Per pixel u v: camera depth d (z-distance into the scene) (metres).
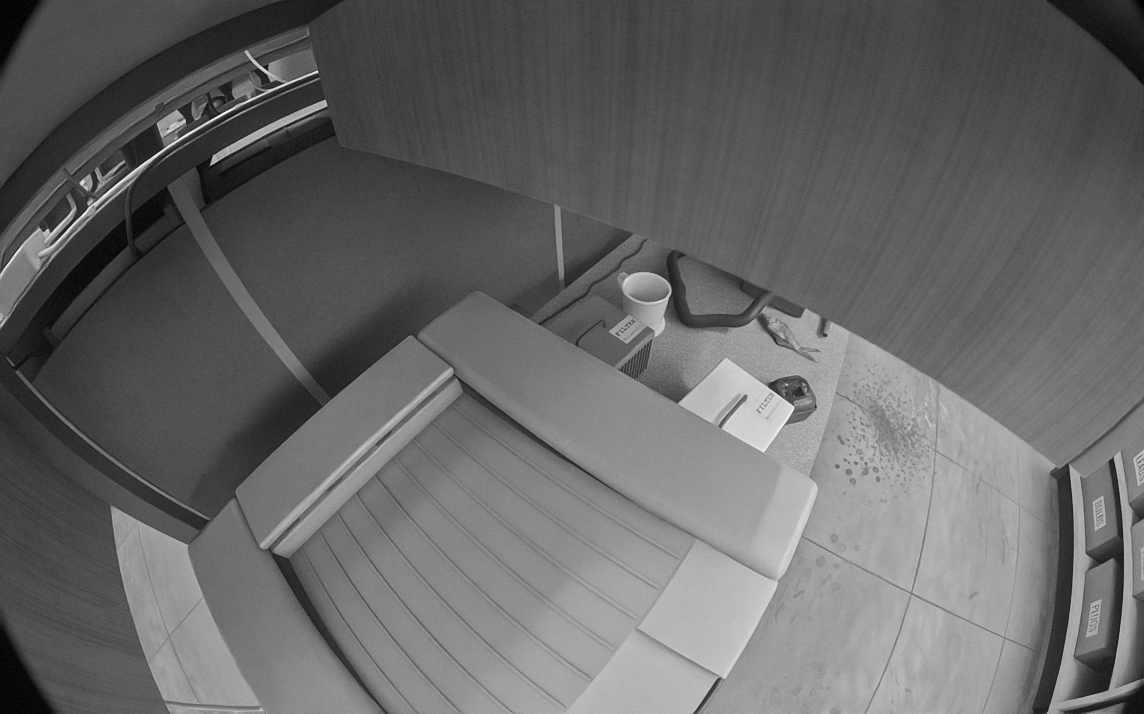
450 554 0.235
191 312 0.252
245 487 0.226
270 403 0.381
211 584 0.163
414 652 0.181
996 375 0.073
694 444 0.268
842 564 0.555
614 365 0.517
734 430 0.446
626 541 0.234
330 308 0.413
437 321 0.355
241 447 0.356
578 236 0.821
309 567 0.223
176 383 0.255
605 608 0.202
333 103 0.216
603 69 0.100
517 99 0.127
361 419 0.279
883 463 0.690
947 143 0.054
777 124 0.082
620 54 0.093
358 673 0.165
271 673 0.133
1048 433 0.062
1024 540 0.466
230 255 0.272
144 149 0.212
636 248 0.874
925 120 0.055
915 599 0.471
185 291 0.239
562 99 0.117
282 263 0.331
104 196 0.125
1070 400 0.053
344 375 0.475
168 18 0.056
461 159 0.173
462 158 0.172
